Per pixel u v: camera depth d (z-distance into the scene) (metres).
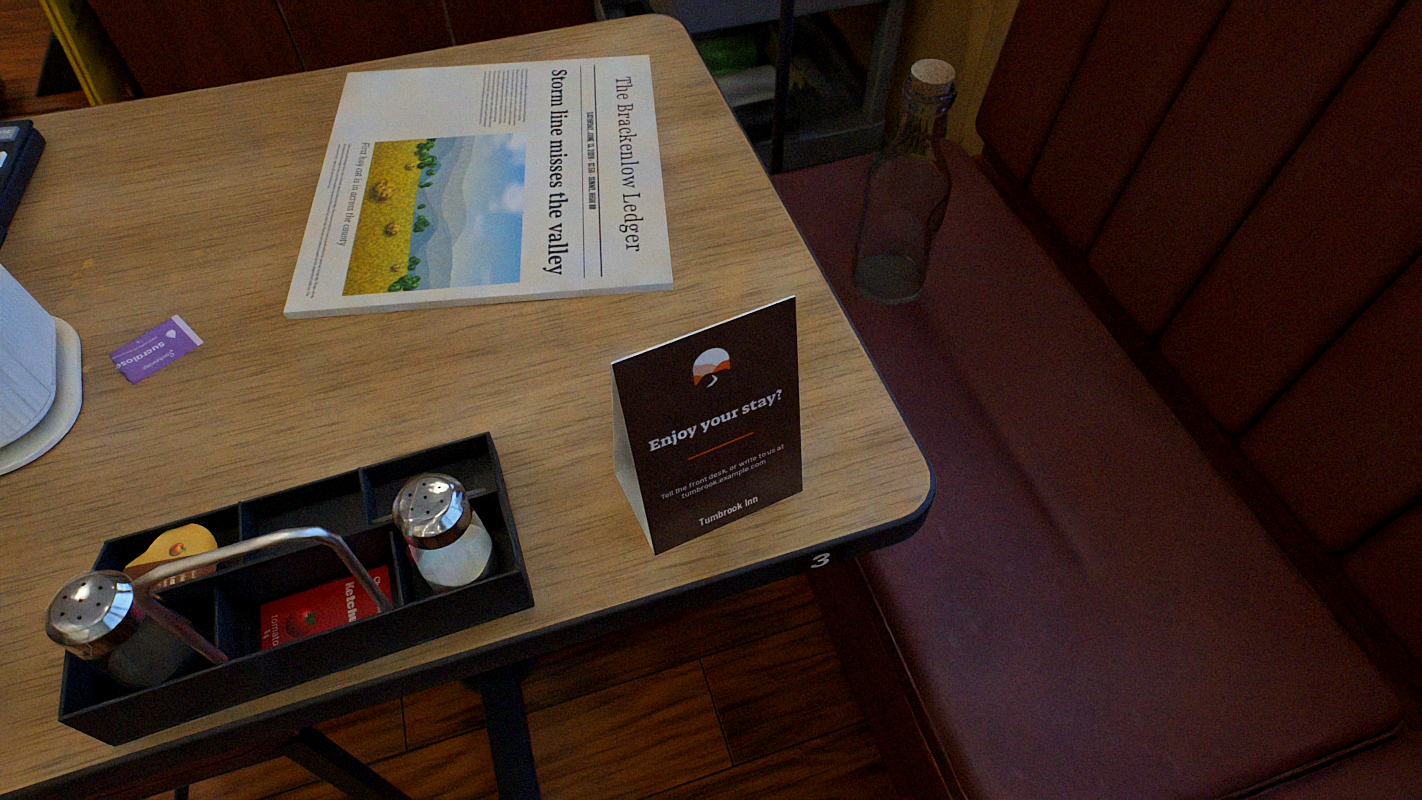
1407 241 0.689
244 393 0.581
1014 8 1.233
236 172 0.722
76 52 1.724
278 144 0.745
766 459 0.503
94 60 1.803
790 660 1.216
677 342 0.421
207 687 0.430
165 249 0.665
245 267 0.654
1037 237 1.164
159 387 0.584
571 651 1.223
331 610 0.479
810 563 0.523
